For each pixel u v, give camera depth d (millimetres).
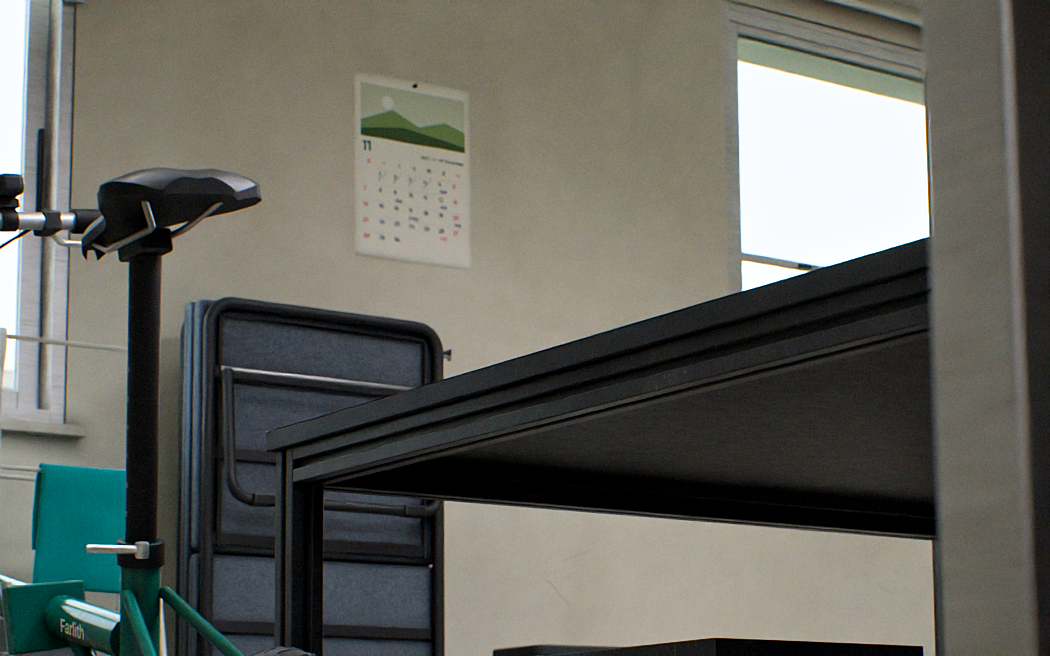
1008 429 862
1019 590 851
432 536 4580
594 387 2410
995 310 872
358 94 4864
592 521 5113
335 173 4805
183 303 4549
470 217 5006
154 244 2218
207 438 4279
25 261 4421
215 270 4602
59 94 4444
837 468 3202
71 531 3980
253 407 4376
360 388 4519
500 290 5033
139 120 4536
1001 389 866
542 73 5178
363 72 4878
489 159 5057
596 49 5284
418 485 3048
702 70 5479
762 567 5407
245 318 4389
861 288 2061
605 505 3241
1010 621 854
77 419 4379
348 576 4459
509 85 5116
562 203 5168
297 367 4447
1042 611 851
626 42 5342
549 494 3182
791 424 2815
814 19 5732
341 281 4783
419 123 4950
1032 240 873
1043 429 863
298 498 2931
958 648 875
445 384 2618
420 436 2675
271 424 4395
